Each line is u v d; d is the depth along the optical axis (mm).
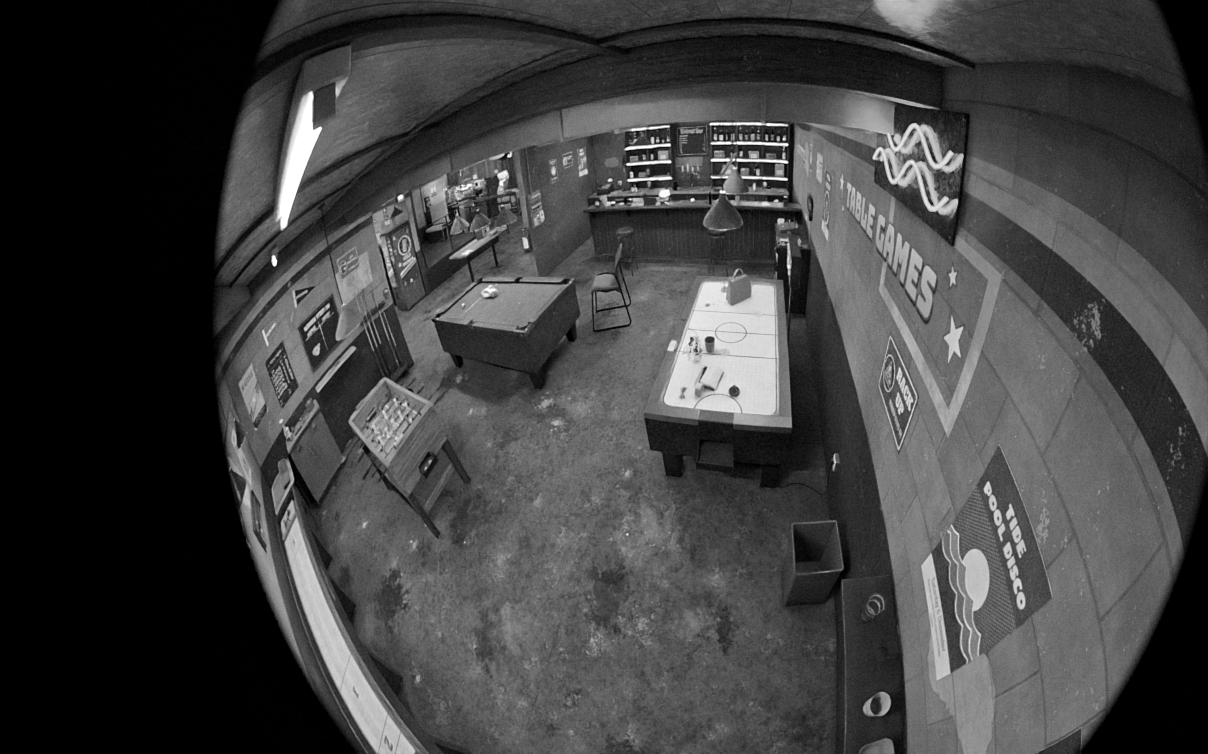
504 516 2370
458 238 8117
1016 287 607
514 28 485
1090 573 180
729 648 1709
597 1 532
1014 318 615
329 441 1793
